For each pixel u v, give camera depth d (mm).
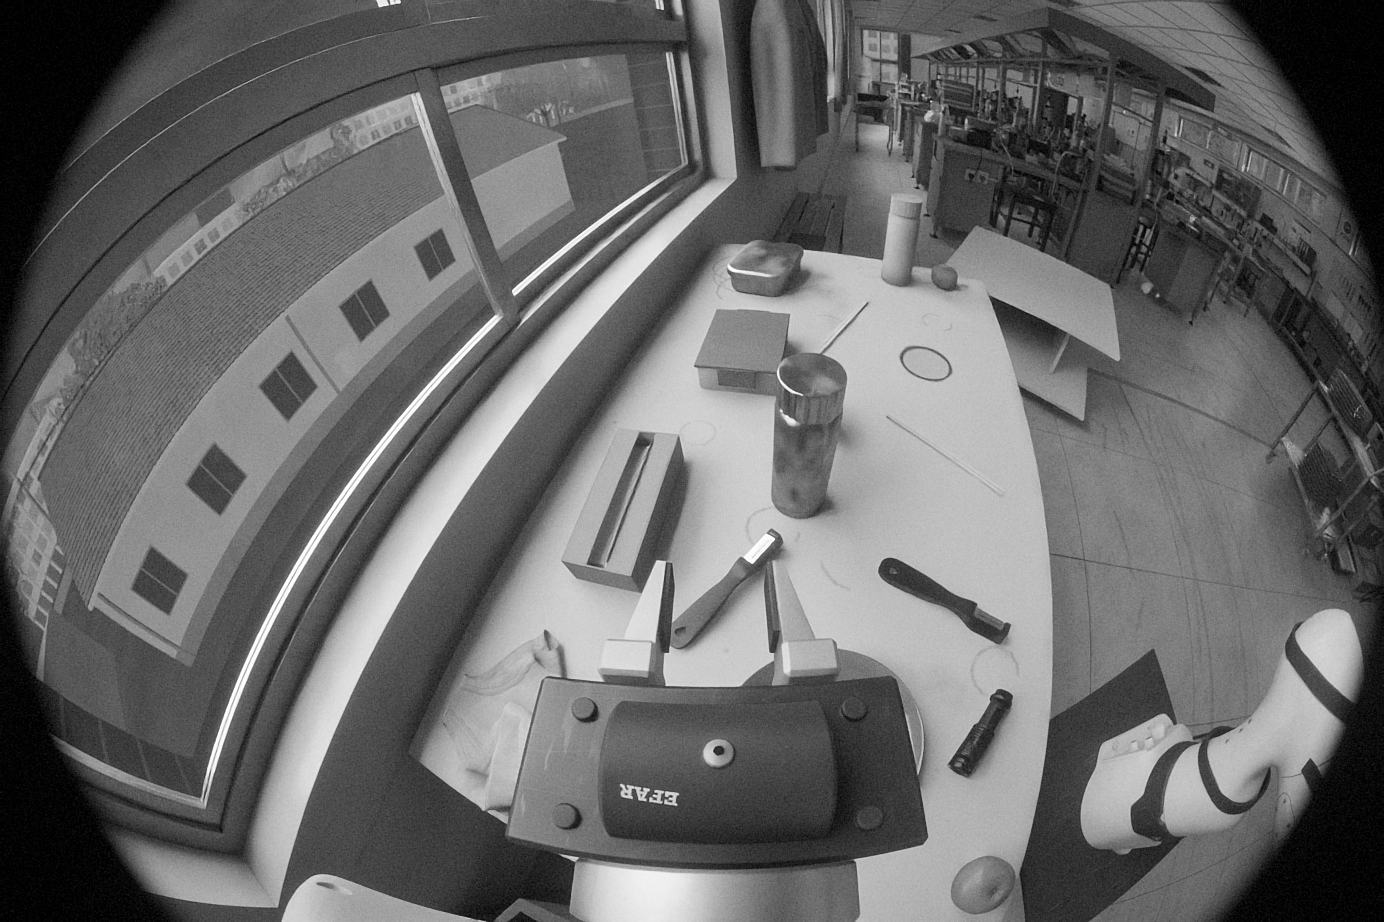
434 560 417
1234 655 588
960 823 256
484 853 500
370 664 329
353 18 170
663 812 63
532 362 595
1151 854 148
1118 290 2149
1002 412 567
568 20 432
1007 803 254
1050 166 1926
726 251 983
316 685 302
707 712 80
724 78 873
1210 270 1463
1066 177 1797
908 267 778
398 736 358
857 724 84
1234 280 1873
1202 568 860
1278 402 1190
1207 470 1103
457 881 418
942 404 591
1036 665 338
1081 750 304
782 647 111
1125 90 1059
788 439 402
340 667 318
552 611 459
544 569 495
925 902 209
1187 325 1852
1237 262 2579
